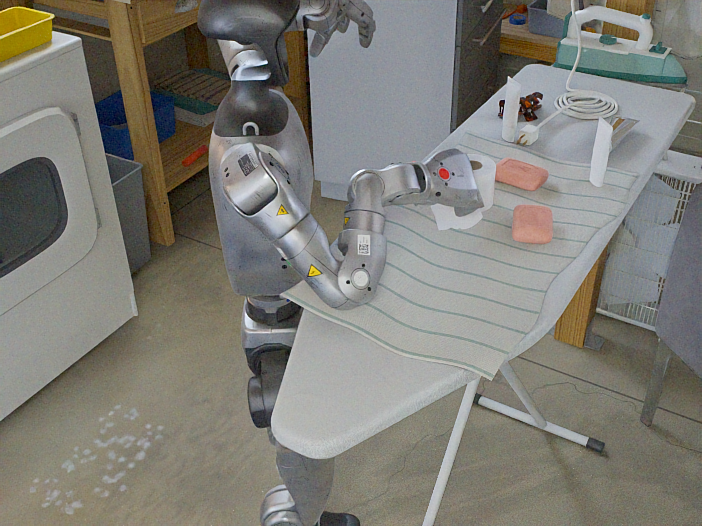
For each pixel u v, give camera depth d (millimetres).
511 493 2069
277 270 1293
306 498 1515
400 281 1279
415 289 1262
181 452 2200
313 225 1141
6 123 1976
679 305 1960
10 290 2104
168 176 2931
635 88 1817
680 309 1960
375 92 2826
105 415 2314
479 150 1606
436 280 1279
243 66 1224
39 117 2026
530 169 1490
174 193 3263
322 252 1142
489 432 2231
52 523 2029
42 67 2033
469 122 1705
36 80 2029
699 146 3406
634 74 1867
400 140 2893
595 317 2603
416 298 1245
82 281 2364
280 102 1255
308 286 1274
